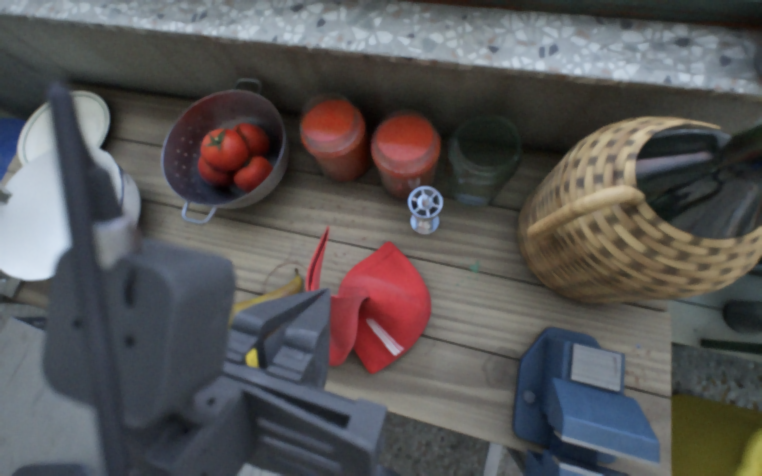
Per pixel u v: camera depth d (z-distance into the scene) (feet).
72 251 0.243
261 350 0.630
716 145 1.116
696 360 3.610
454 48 1.192
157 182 1.943
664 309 1.456
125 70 2.007
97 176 0.270
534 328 1.491
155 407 0.287
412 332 1.411
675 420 3.120
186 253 0.347
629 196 0.788
